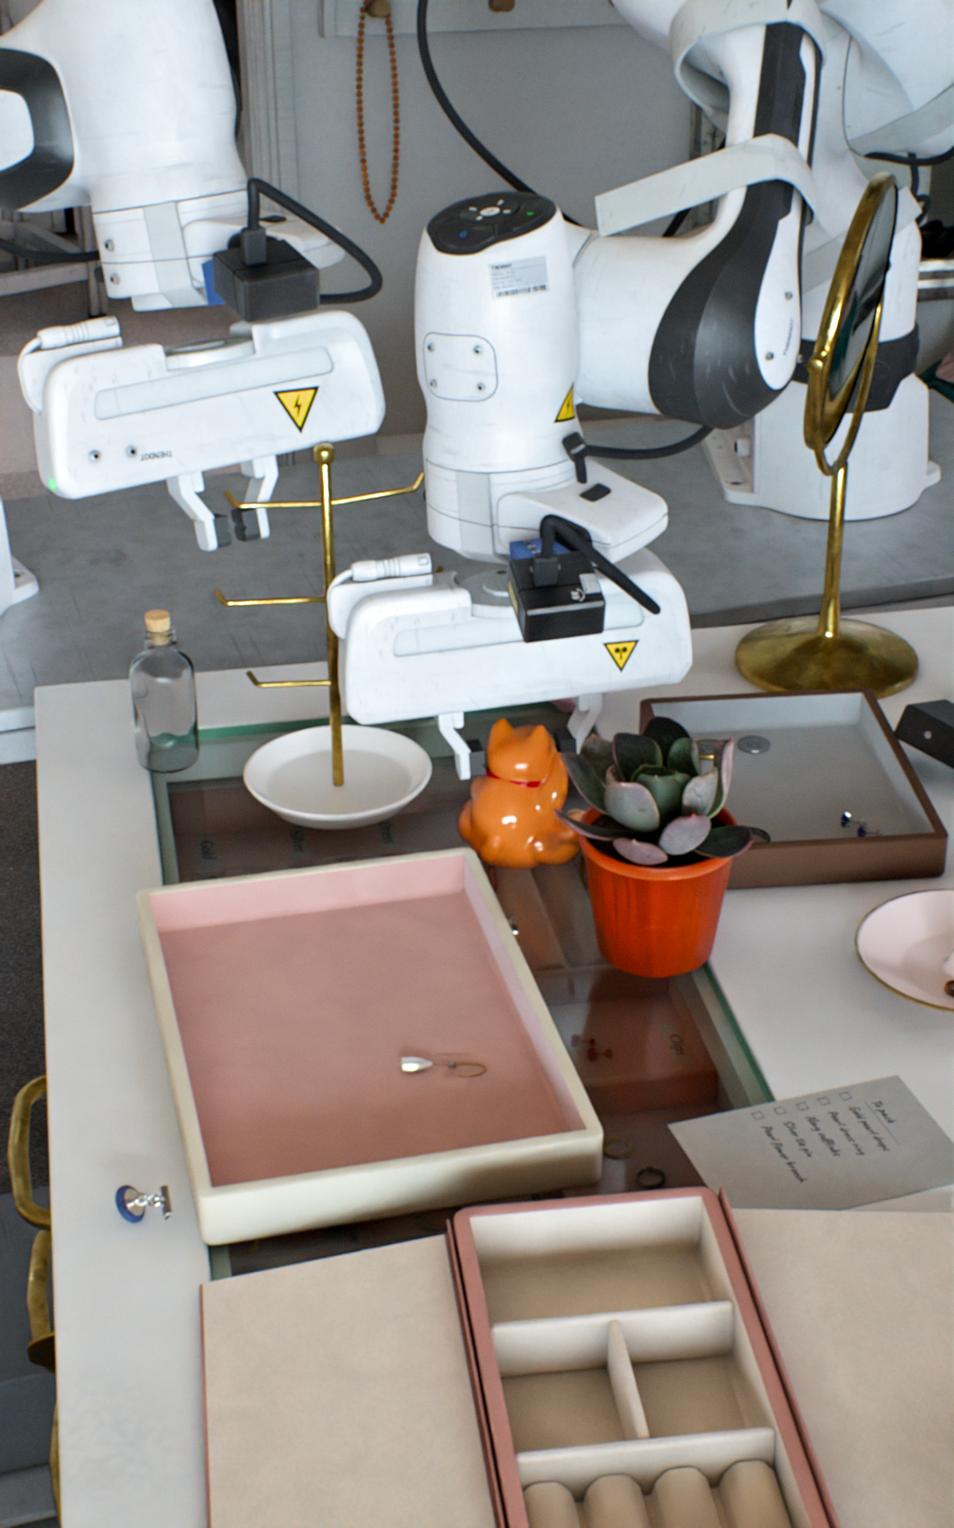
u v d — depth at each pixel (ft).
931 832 4.355
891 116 5.536
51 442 4.112
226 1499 2.981
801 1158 3.625
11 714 5.116
